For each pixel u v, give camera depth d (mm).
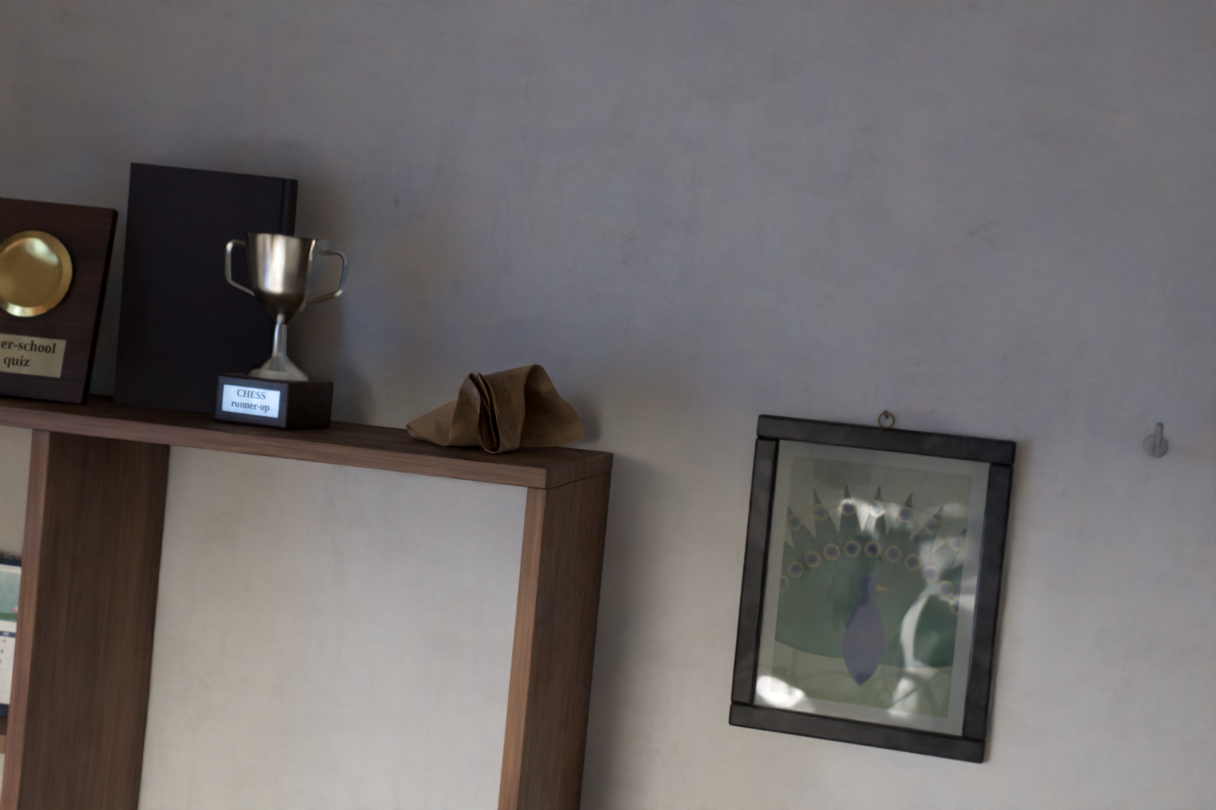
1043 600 1798
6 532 2036
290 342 1961
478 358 1916
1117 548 1780
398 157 1926
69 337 1859
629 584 1890
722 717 1874
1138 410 1771
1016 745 1810
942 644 1814
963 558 1806
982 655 1797
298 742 1978
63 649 1831
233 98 1964
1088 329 1778
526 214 1897
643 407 1878
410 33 1917
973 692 1800
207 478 1989
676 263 1864
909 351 1816
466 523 1926
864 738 1826
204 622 1997
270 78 1953
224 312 1898
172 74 1978
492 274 1908
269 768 1987
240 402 1801
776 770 1864
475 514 1924
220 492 1987
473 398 1761
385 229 1932
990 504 1788
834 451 1829
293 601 1973
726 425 1860
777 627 1850
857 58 1816
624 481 1886
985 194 1794
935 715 1819
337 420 1953
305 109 1946
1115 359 1773
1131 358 1770
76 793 1889
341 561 1959
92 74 1998
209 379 1902
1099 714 1791
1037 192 1783
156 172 1888
